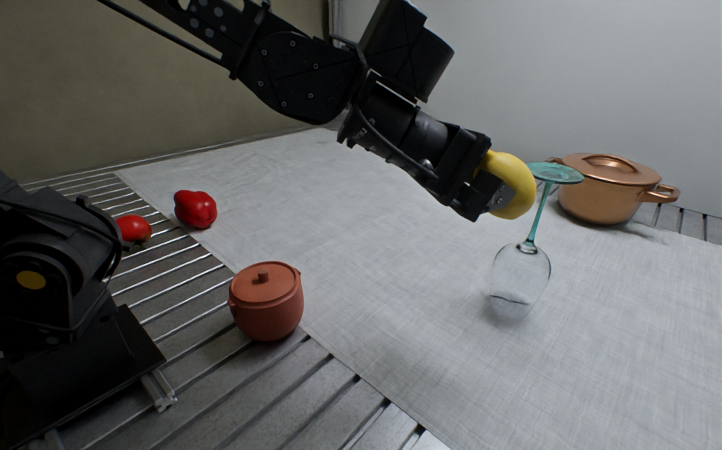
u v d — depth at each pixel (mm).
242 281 451
